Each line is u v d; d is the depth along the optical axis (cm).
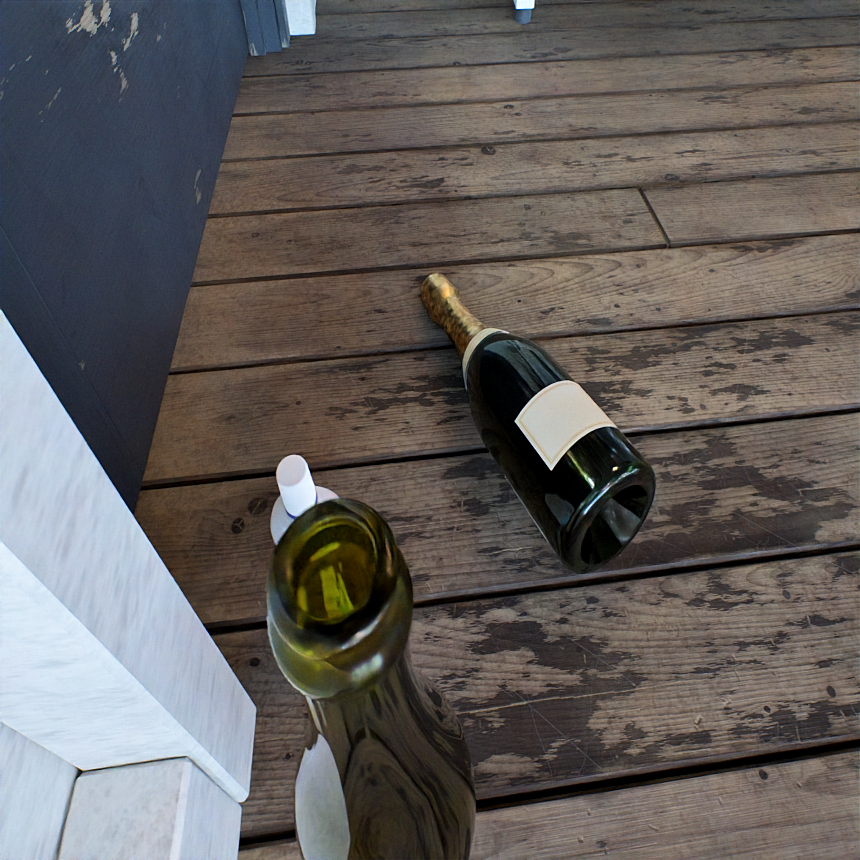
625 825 34.2
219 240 67.6
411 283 63.1
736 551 44.7
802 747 36.9
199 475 48.5
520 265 65.1
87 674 19.9
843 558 44.4
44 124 36.3
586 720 37.6
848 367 56.1
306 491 32.2
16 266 32.7
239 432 51.1
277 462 49.3
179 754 27.0
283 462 32.1
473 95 89.5
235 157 78.5
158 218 53.7
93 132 42.4
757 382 54.9
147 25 53.9
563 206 72.1
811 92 90.9
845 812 34.6
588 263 65.3
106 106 44.7
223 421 51.8
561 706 38.1
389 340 57.9
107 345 42.6
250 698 38.3
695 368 55.9
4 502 14.9
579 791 37.9
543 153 79.5
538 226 69.5
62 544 17.3
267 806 34.7
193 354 56.7
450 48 100.0
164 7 58.6
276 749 36.5
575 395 40.6
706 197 73.4
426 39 102.2
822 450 50.3
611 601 42.3
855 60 97.8
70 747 24.5
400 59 97.3
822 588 42.9
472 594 42.9
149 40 54.1
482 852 33.4
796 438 51.1
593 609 41.9
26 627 17.2
